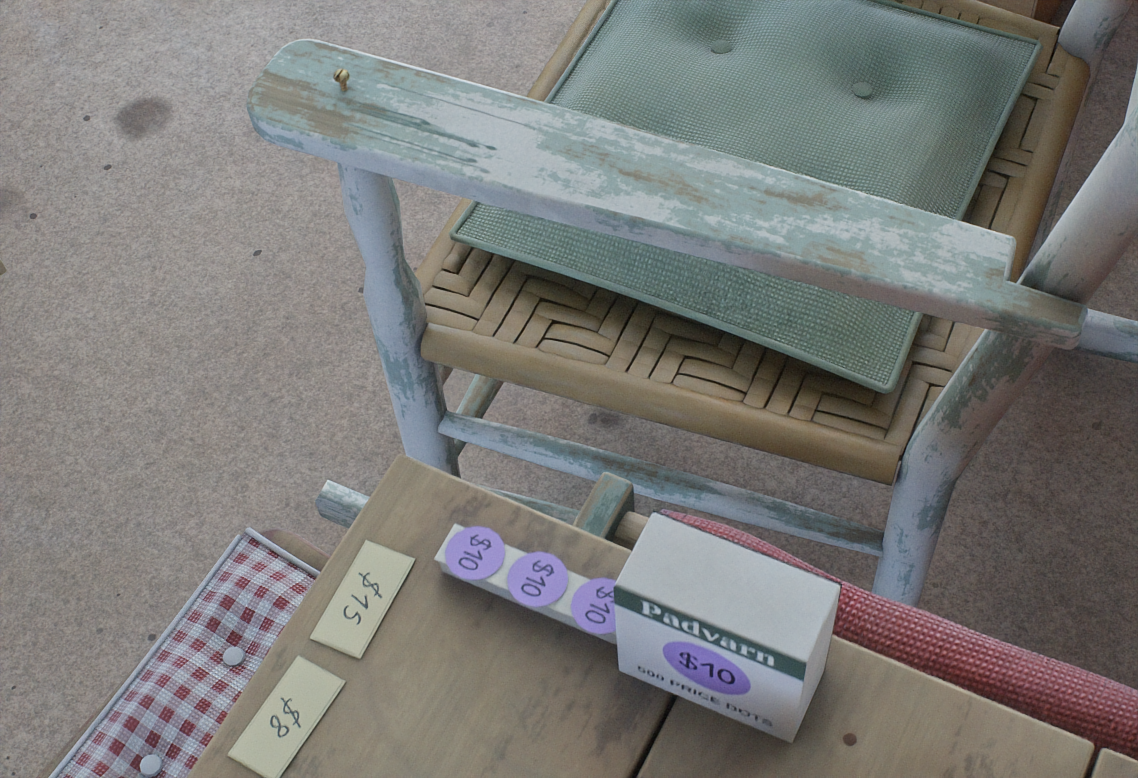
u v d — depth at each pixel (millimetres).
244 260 1754
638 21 1292
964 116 1216
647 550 578
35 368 1686
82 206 1815
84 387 1668
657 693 626
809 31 1250
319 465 1596
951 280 867
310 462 1599
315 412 1633
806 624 558
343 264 1742
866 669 626
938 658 721
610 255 1162
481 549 652
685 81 1234
